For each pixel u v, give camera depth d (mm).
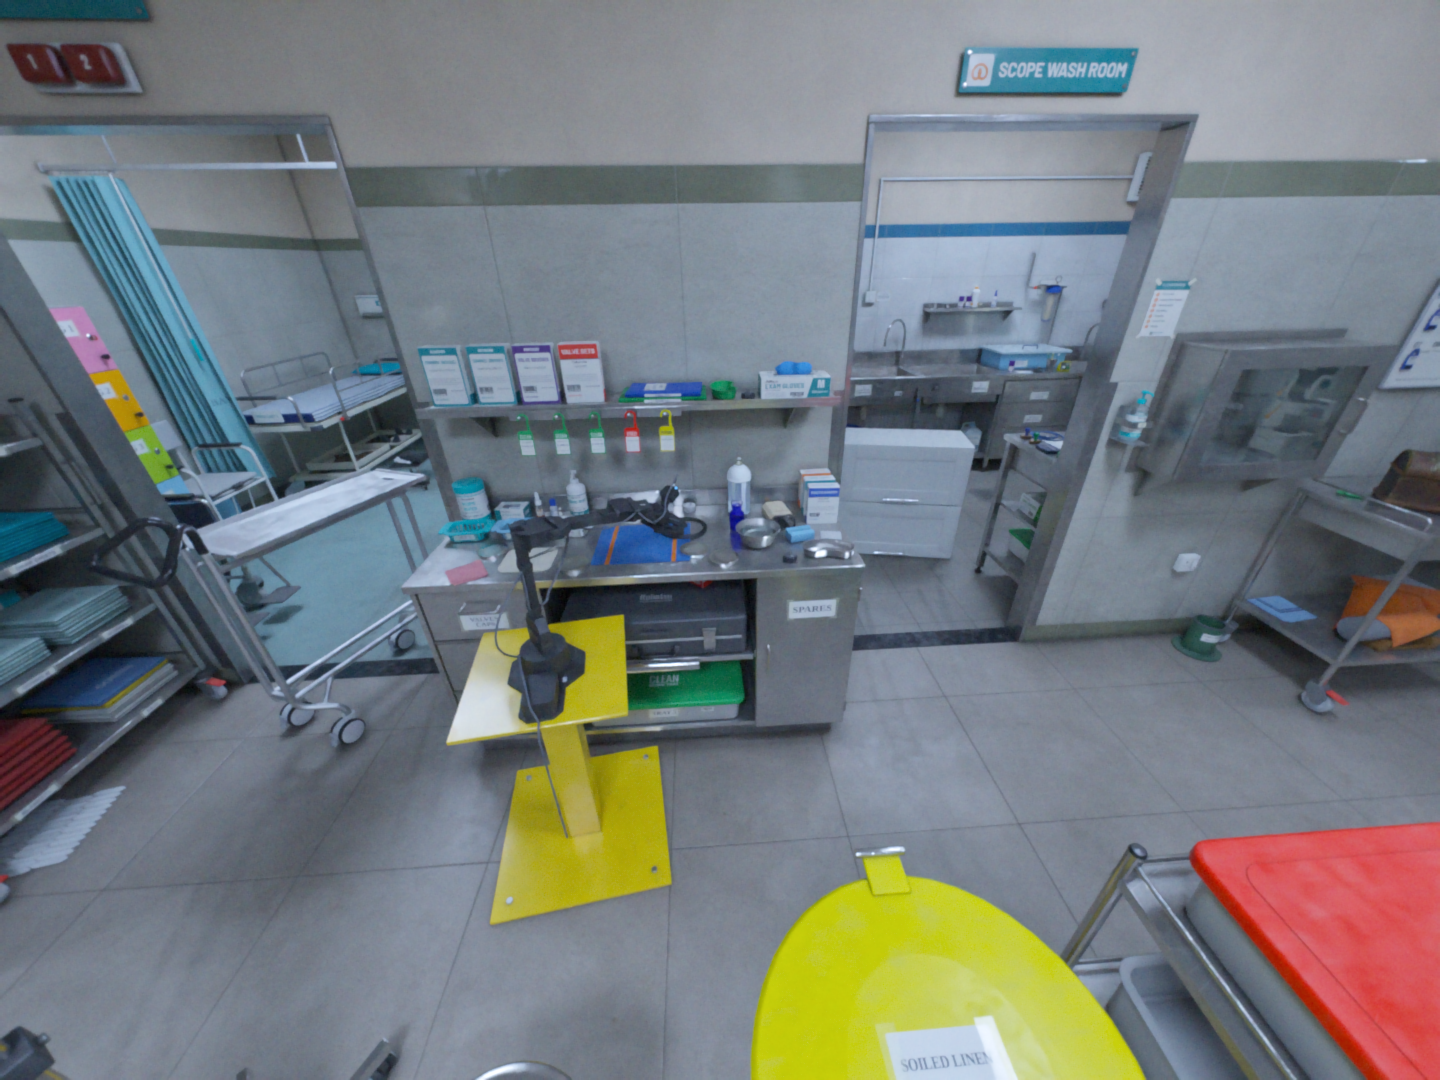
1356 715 2173
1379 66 1571
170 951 1480
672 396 1708
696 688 2025
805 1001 668
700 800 1873
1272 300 1883
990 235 4317
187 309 3284
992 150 4035
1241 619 2649
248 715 2264
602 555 1759
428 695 2354
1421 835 737
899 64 1497
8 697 1655
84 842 1769
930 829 1765
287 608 2979
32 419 1742
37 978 1428
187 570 2181
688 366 1864
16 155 2780
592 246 1663
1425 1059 531
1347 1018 562
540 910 1549
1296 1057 621
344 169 1526
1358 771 1938
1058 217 4290
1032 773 1951
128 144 3339
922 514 3236
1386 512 1967
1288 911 653
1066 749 2044
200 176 3821
